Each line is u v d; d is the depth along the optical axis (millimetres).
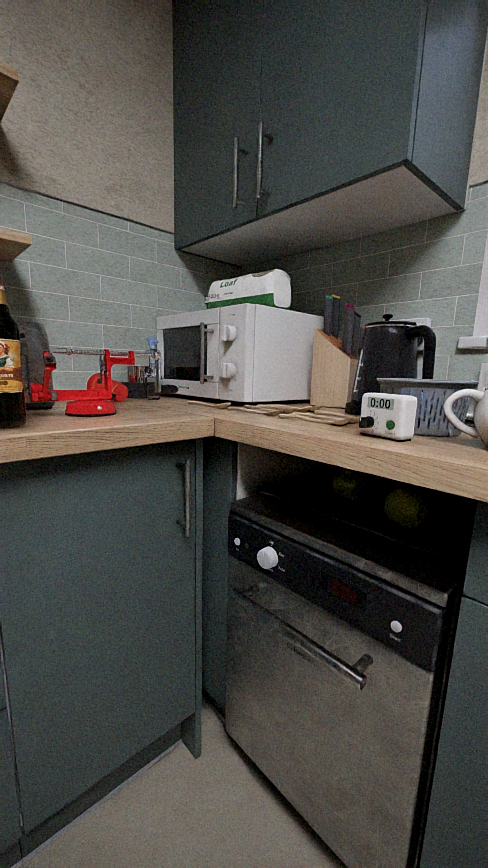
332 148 833
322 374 1065
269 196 980
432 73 730
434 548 630
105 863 772
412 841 603
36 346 808
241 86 1008
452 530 705
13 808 670
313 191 881
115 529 716
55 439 579
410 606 540
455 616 552
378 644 591
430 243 1010
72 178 1079
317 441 597
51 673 677
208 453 886
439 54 736
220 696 966
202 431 769
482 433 523
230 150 1065
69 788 740
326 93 829
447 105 791
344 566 622
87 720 743
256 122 984
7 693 646
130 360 820
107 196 1151
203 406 1005
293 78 887
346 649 638
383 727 601
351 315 1012
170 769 955
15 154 982
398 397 561
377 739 612
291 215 1000
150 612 804
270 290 1080
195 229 1222
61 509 641
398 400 559
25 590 623
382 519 746
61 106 1033
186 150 1210
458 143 853
